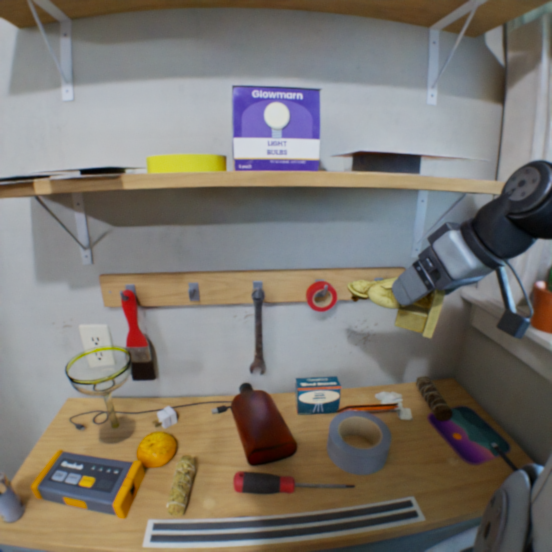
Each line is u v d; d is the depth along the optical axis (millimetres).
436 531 428
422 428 602
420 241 637
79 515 415
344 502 457
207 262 627
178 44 491
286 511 445
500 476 472
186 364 701
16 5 368
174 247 611
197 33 487
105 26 466
